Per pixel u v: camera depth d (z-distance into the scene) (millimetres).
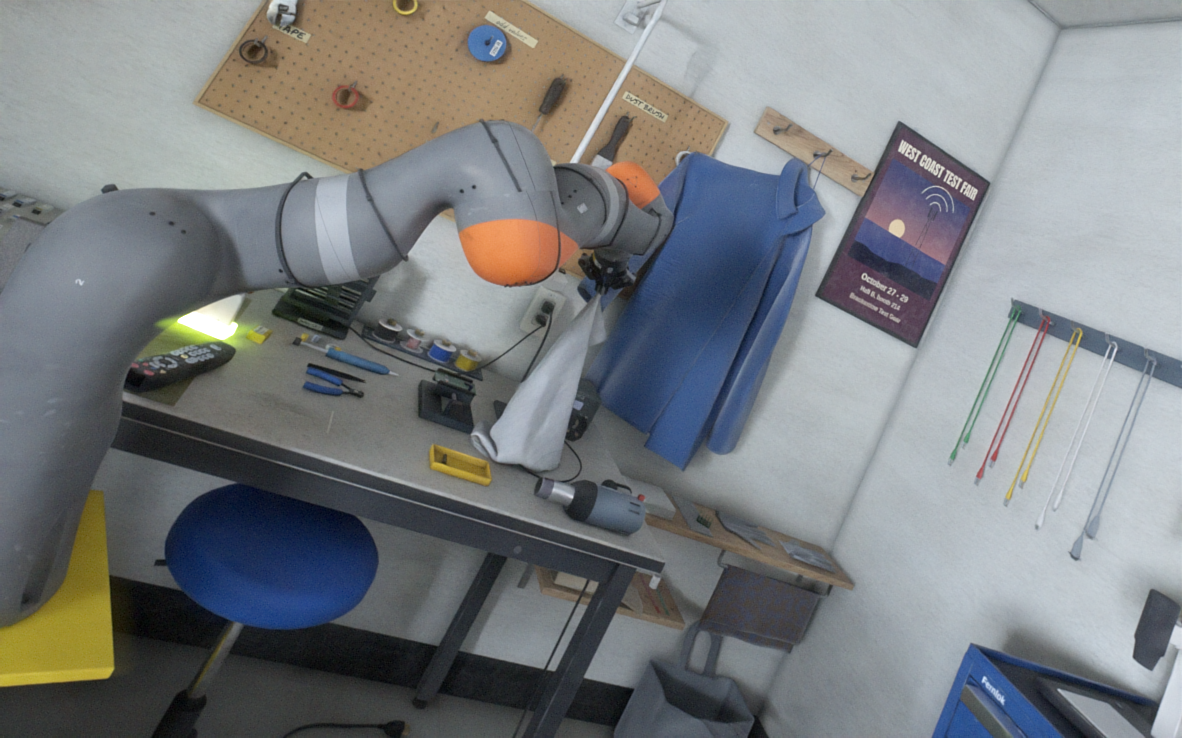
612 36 1999
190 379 1147
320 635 1751
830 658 2148
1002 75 2587
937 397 2311
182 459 1087
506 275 945
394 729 1672
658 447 1969
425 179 926
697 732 1973
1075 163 2332
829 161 2280
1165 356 1790
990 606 1843
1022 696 1155
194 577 1092
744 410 2064
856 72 2331
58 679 760
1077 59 2557
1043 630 1714
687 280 2033
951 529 2039
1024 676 1270
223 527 1184
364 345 1636
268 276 890
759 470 2233
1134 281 1967
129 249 784
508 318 1910
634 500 1393
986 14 2547
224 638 1208
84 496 847
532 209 950
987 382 2187
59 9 1516
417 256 1814
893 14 2384
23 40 1495
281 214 870
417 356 1725
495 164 948
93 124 1545
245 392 1195
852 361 2361
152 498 1610
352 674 1781
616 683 2066
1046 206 2340
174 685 1535
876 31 2358
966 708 1214
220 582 1091
